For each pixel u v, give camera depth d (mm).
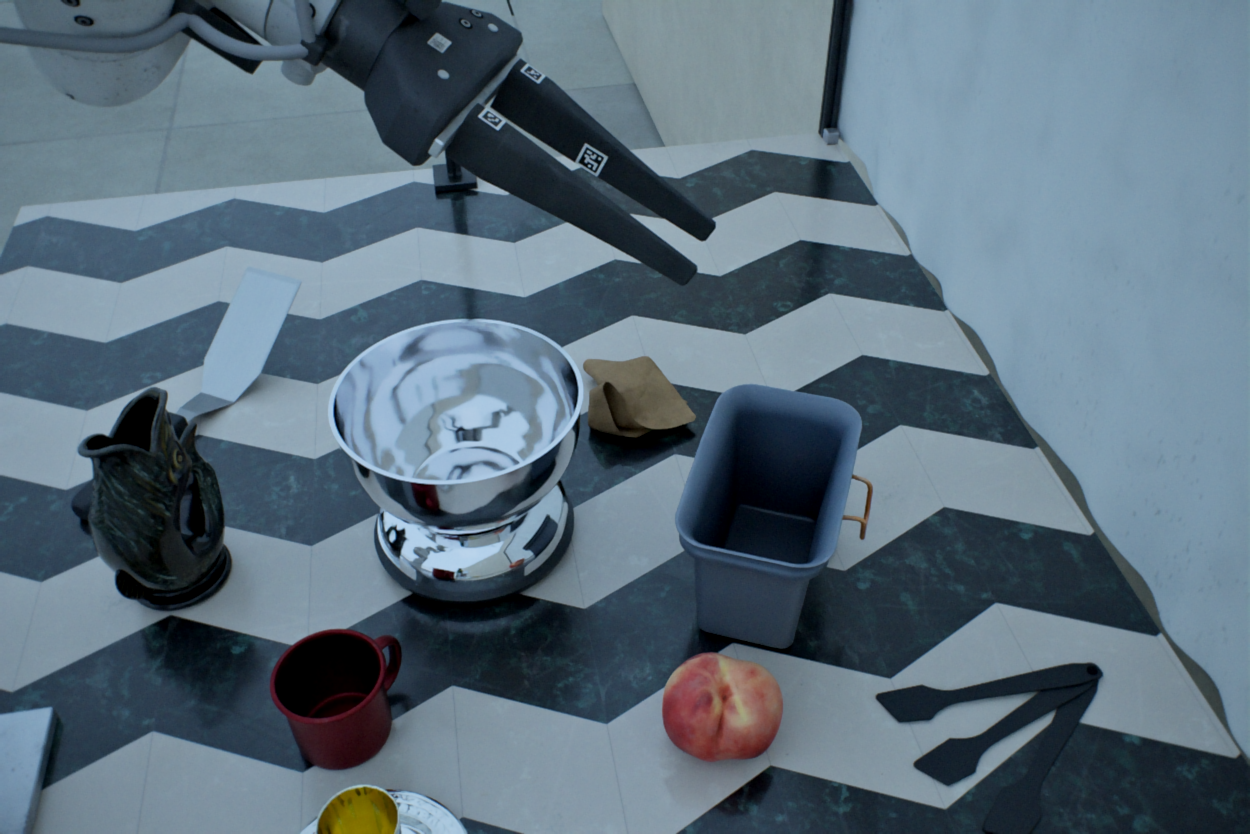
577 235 1511
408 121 564
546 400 1083
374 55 585
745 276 1438
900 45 1434
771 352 1322
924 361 1308
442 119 562
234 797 900
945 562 1080
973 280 1326
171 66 597
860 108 1628
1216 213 887
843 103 1672
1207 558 948
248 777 913
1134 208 1000
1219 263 892
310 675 939
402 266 1458
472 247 1490
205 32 556
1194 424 957
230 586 1062
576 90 3708
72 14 515
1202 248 909
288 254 1480
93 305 1397
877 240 1499
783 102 2264
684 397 1262
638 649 1006
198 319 1375
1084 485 1147
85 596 1054
